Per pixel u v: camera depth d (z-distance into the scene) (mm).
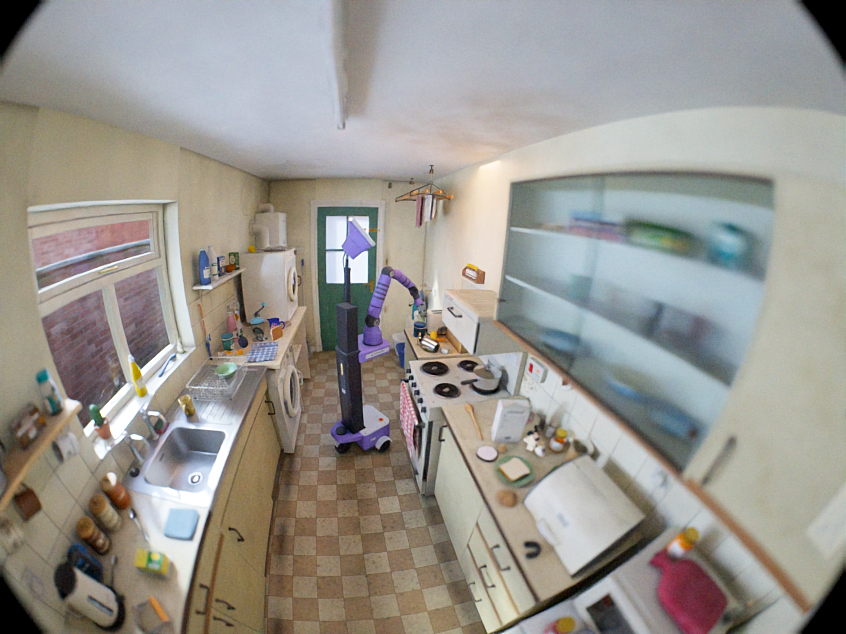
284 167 2293
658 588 303
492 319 1411
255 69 569
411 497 1808
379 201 3435
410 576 1204
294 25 399
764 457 198
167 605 270
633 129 712
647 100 532
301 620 816
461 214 2503
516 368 1595
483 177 2015
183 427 1036
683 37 200
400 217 3583
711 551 329
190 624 283
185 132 908
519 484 965
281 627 736
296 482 1796
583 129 965
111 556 283
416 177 3110
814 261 123
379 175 3041
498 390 1681
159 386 1048
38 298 332
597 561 577
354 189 3319
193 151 1241
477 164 2095
